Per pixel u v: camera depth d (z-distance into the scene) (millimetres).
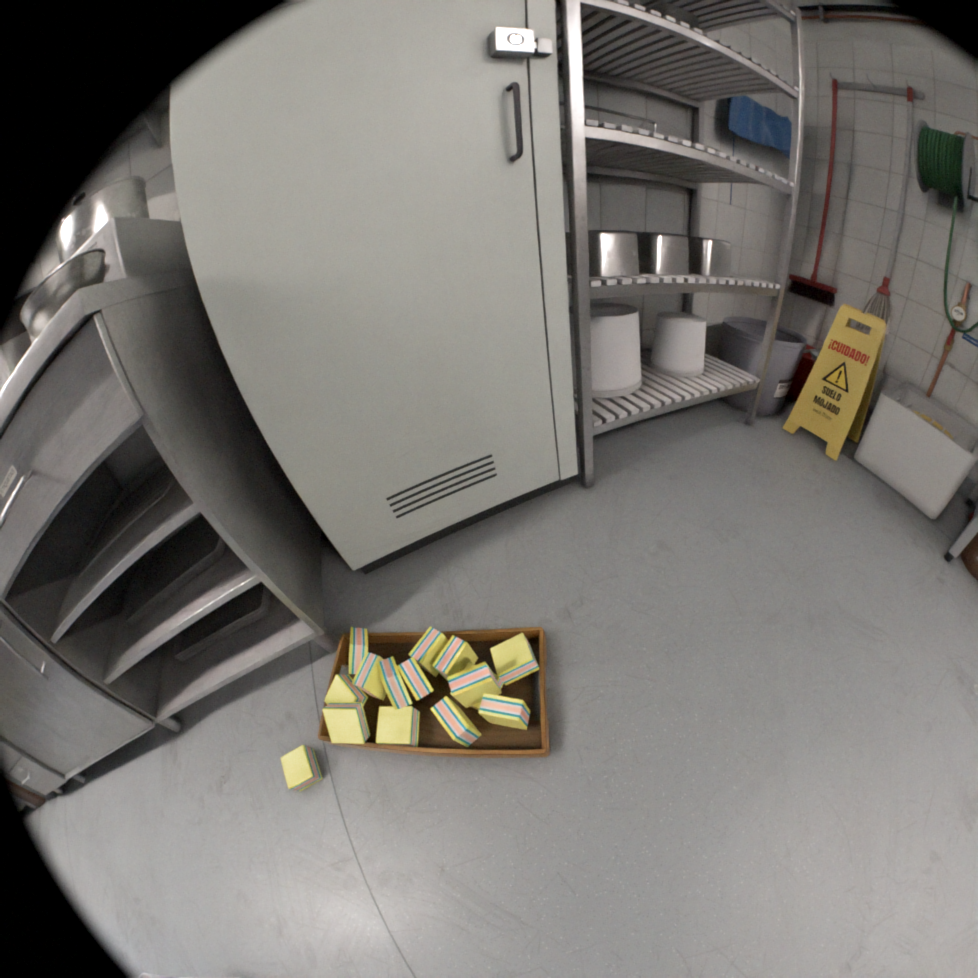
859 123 484
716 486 1087
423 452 730
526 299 616
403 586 859
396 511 784
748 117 616
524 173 416
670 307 1298
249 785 475
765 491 1071
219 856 328
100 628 312
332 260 370
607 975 316
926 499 973
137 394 188
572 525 985
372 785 535
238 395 512
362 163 272
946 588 779
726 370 1231
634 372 1024
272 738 563
